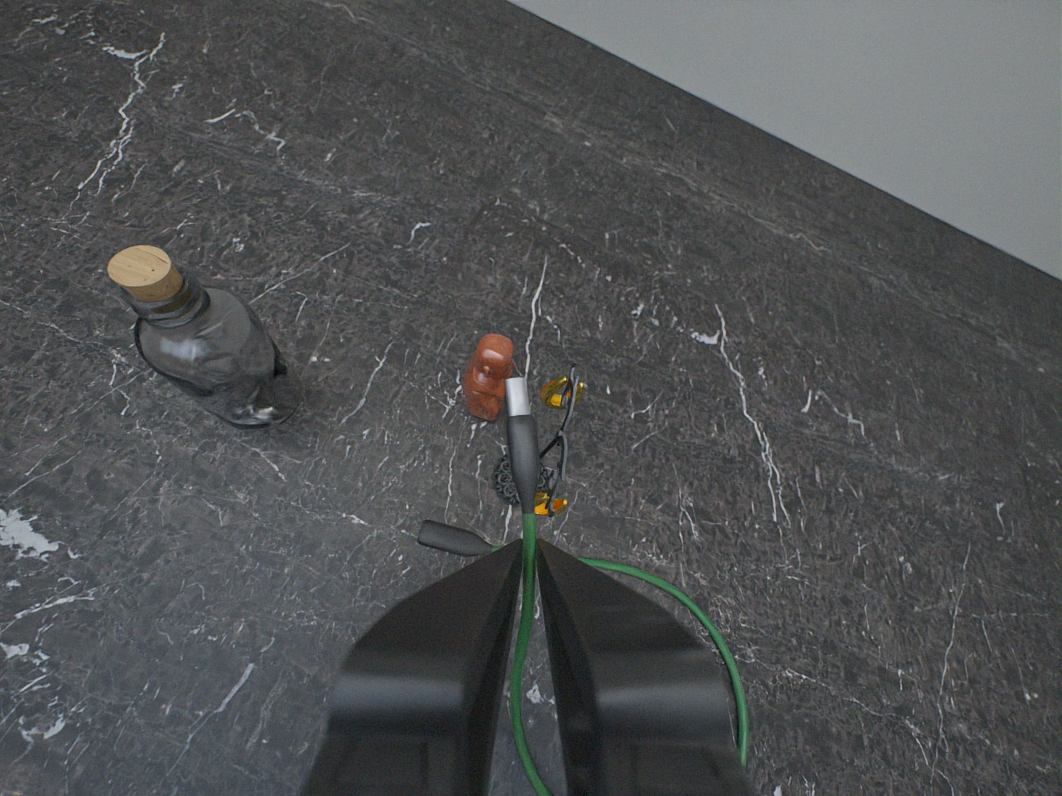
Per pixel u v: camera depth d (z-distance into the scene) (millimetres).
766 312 320
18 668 154
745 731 195
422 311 253
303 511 195
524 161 328
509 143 333
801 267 351
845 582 242
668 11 381
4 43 265
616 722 58
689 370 280
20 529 170
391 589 190
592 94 387
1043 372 367
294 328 231
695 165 377
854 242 383
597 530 222
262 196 261
